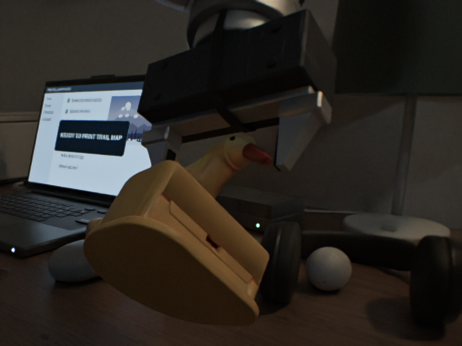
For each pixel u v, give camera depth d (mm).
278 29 254
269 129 827
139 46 1006
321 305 396
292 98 251
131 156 712
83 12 1110
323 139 760
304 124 243
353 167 735
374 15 479
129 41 1024
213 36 281
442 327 351
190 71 293
